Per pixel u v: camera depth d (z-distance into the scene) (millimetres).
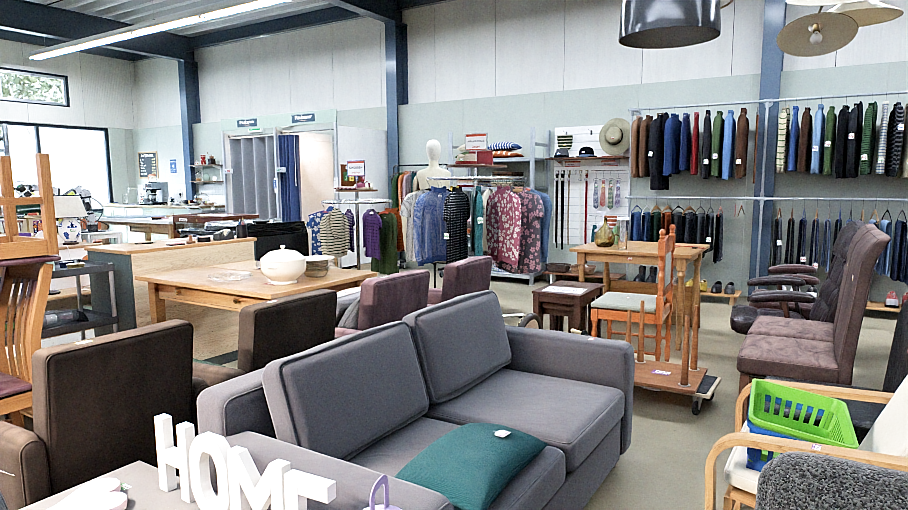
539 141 7812
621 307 3976
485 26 8181
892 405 1915
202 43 11110
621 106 7208
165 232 7130
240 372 2081
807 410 2114
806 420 2259
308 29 9863
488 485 1585
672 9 2329
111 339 1678
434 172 6225
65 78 11441
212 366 2156
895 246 5652
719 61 6718
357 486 1406
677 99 6867
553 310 4507
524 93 7994
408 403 2115
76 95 11584
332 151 9668
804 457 1481
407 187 8365
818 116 5672
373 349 2019
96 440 1677
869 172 5628
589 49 7471
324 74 9792
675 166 6623
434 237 5189
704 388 3345
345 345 1945
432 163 6244
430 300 3750
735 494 1848
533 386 2566
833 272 3866
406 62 8908
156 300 3589
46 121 11163
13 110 10693
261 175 9053
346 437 1829
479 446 1737
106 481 1553
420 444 2002
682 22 2327
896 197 5901
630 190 6915
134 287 3707
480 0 8175
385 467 1841
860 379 3908
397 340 2147
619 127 7149
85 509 1418
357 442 1865
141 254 3733
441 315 2401
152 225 7147
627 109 7175
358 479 1436
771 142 6279
